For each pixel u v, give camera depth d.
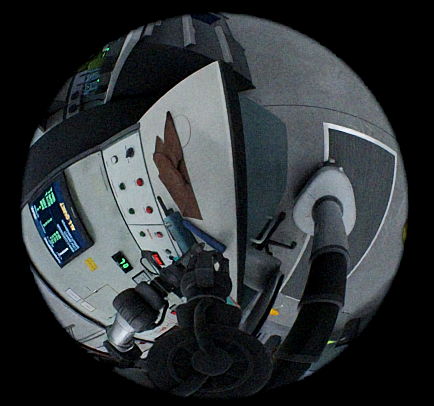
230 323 0.052
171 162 0.235
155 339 0.679
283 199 0.862
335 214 0.322
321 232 0.307
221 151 0.161
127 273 0.507
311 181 0.478
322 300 0.130
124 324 0.094
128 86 0.285
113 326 0.089
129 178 0.377
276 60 0.322
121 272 0.478
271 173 0.397
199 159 0.195
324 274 0.182
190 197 0.257
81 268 0.288
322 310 0.112
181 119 0.178
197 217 0.274
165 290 0.156
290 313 1.349
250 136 0.240
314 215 0.496
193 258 0.160
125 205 0.436
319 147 0.522
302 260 0.919
